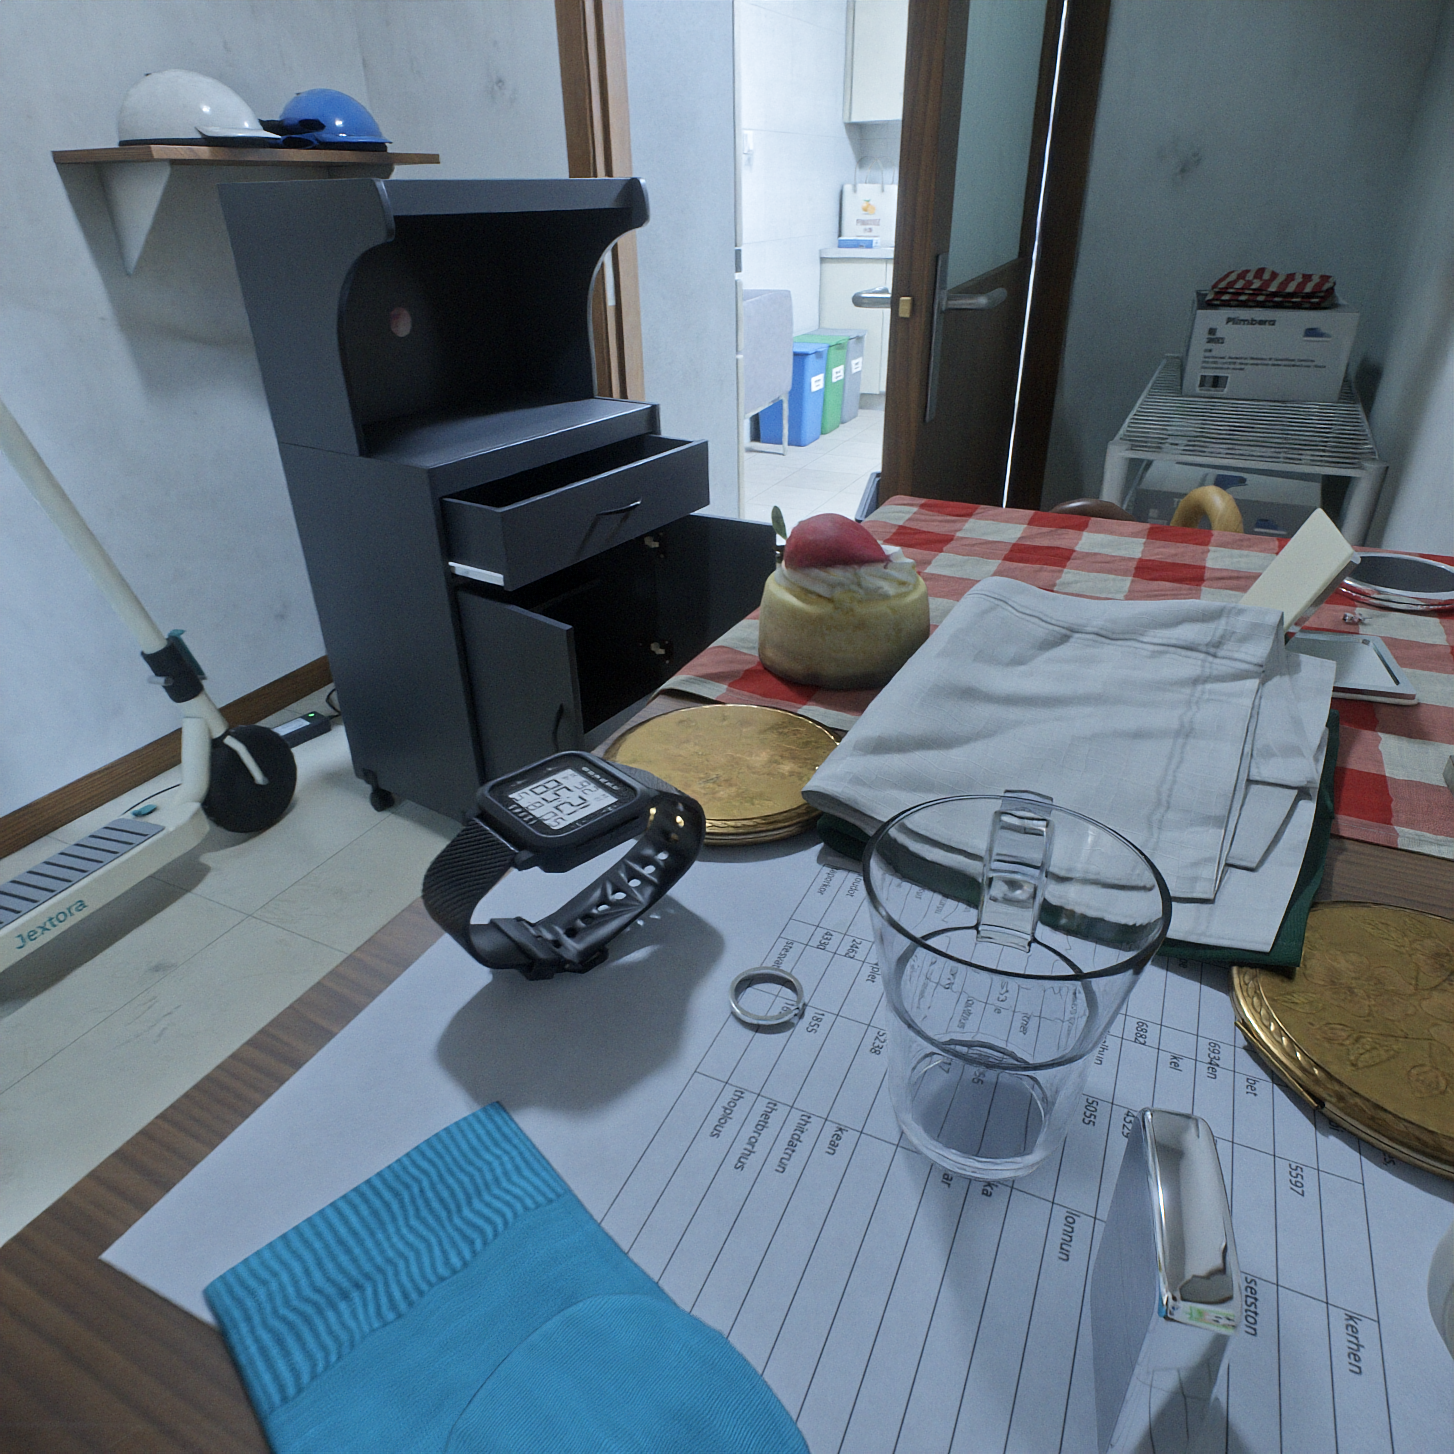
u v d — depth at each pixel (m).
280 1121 0.235
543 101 2.121
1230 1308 0.138
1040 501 2.016
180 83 1.716
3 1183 1.268
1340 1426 0.173
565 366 2.020
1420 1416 0.174
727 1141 0.227
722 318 2.884
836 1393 0.179
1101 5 1.616
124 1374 0.185
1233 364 1.303
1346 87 1.537
